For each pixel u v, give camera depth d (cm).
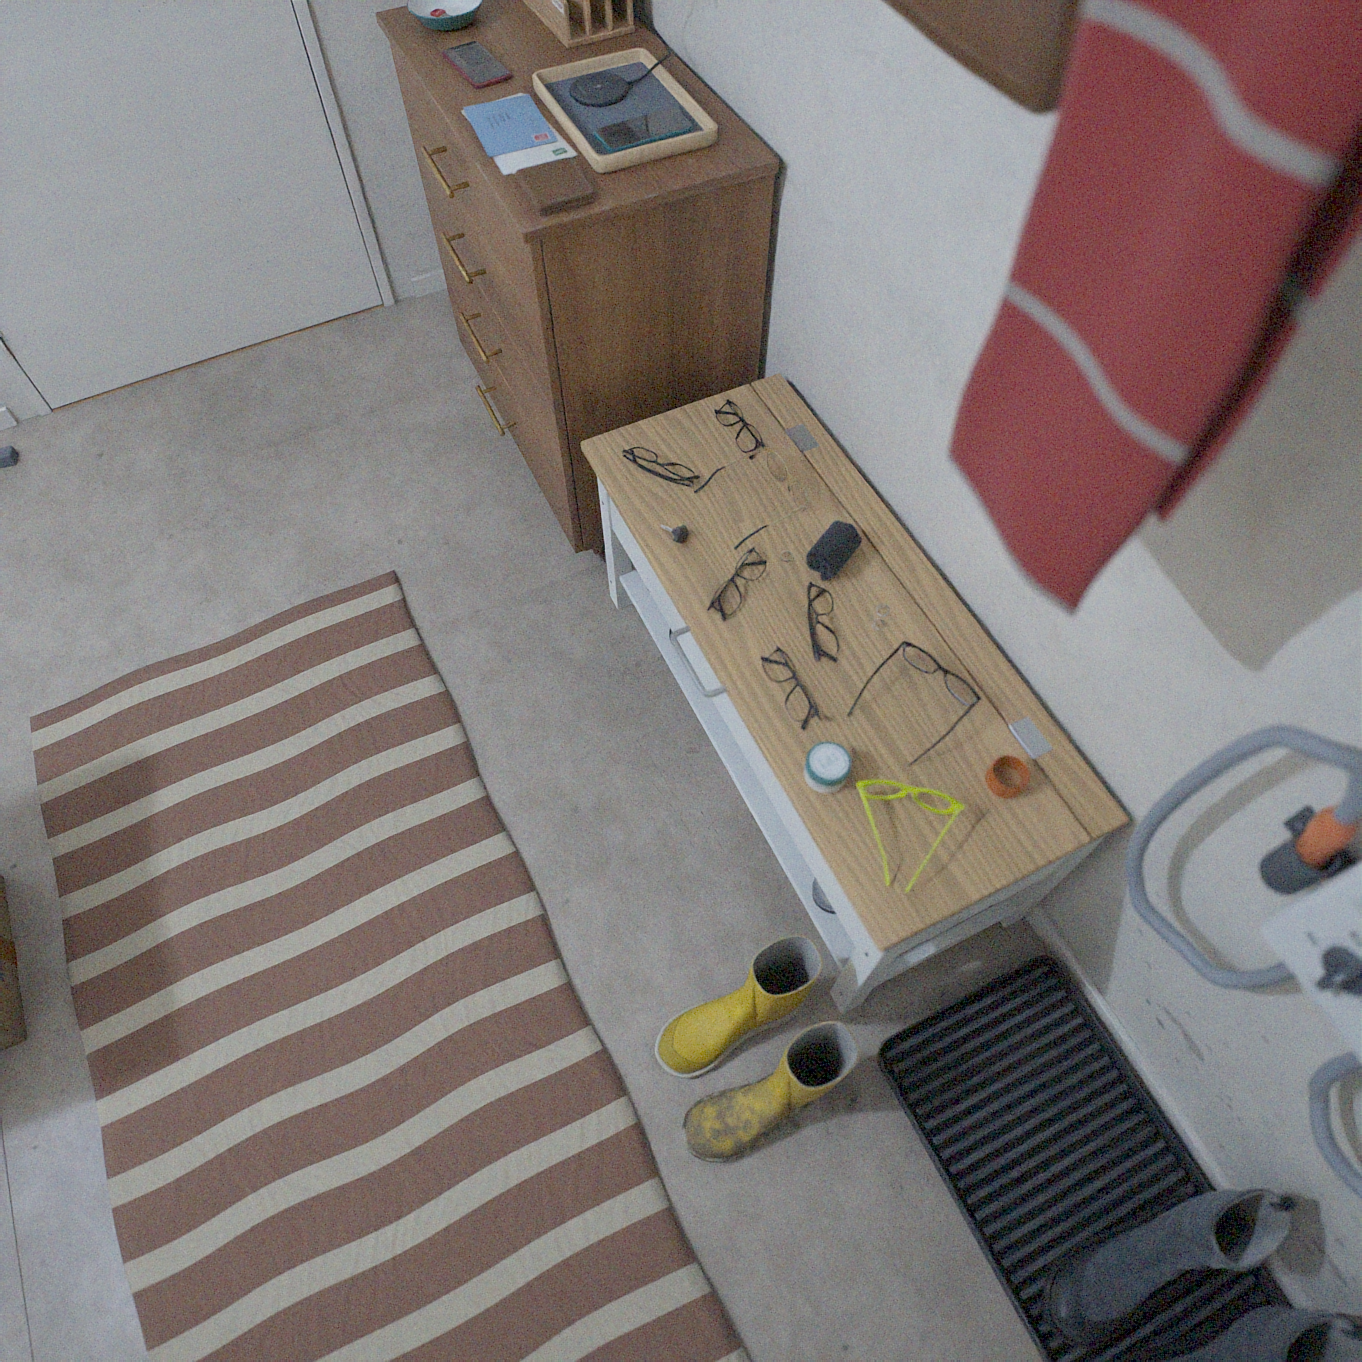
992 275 114.3
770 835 164.8
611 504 174.0
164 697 191.8
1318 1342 119.9
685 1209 144.7
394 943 166.0
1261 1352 116.0
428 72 160.4
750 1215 144.2
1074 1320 128.3
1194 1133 144.3
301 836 176.5
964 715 132.3
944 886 123.3
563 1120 150.6
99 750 185.6
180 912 168.9
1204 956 117.8
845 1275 139.8
